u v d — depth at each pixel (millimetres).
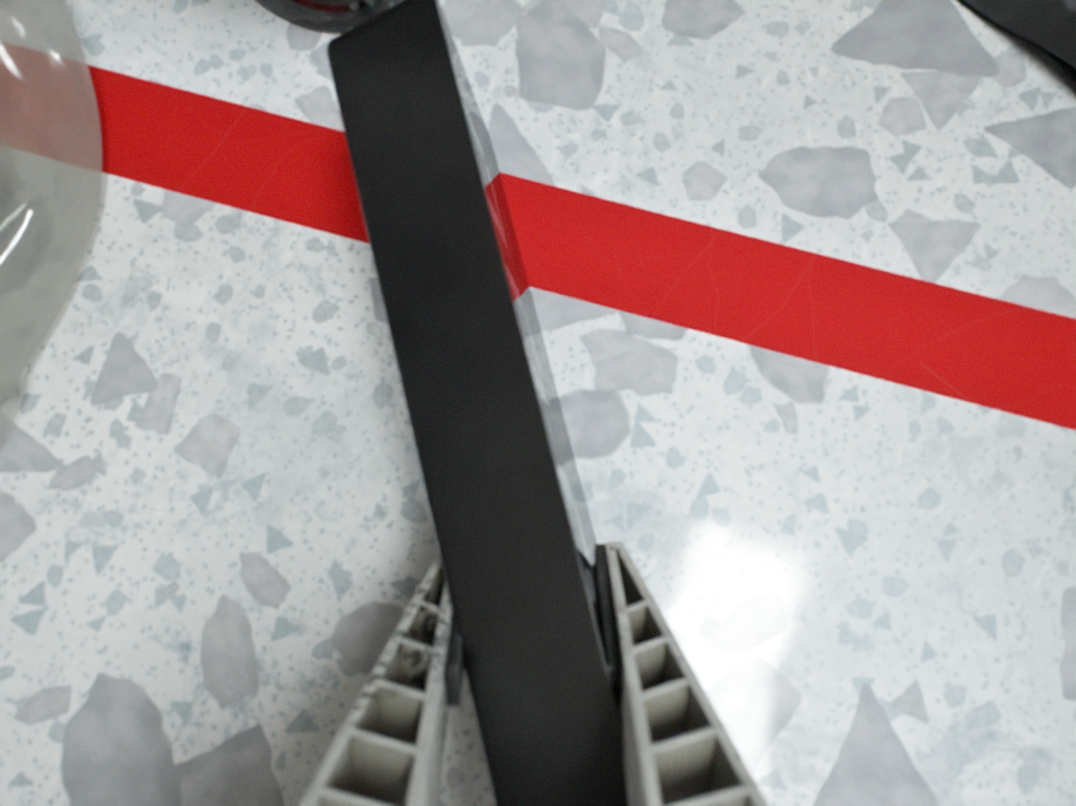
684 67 213
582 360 198
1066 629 186
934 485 192
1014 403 195
